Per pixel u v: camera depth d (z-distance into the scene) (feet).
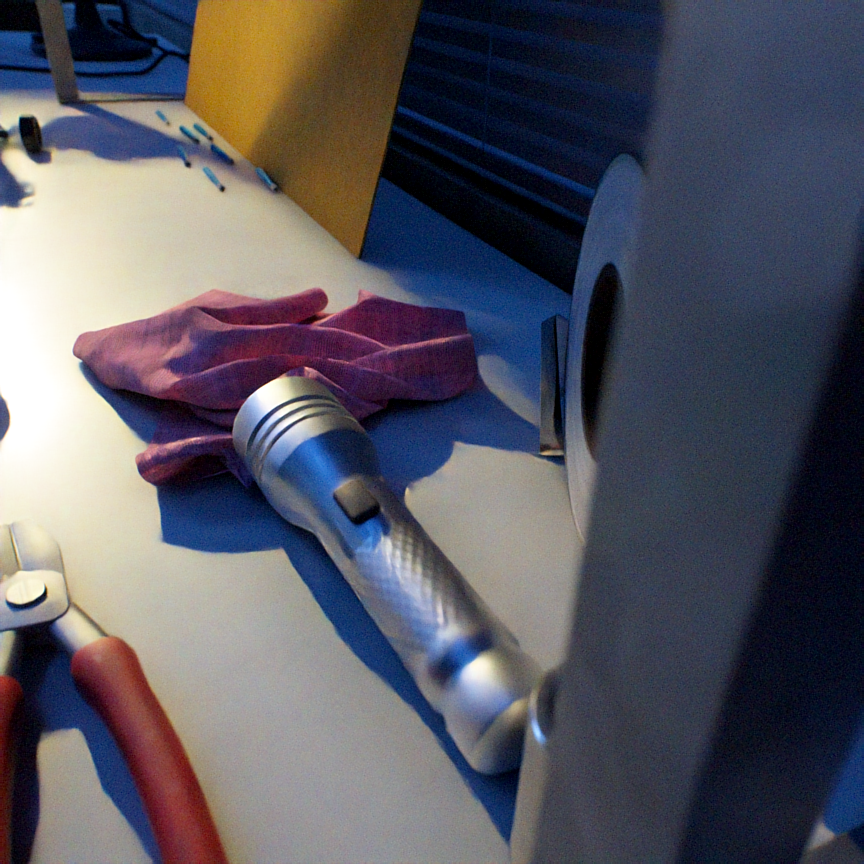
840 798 0.710
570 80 1.861
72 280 1.675
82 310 1.546
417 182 2.463
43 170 2.413
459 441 1.189
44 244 1.856
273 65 2.434
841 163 0.180
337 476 0.899
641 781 0.301
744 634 0.237
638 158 0.795
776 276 0.201
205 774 0.704
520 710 0.665
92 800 0.680
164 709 0.760
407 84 2.638
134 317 1.528
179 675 0.795
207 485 1.070
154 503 1.032
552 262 1.880
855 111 0.175
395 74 1.733
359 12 1.908
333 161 2.007
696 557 0.248
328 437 0.928
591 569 0.304
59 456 1.117
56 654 0.813
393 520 0.840
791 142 0.190
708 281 0.222
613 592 0.293
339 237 1.957
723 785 0.278
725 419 0.226
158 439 1.153
